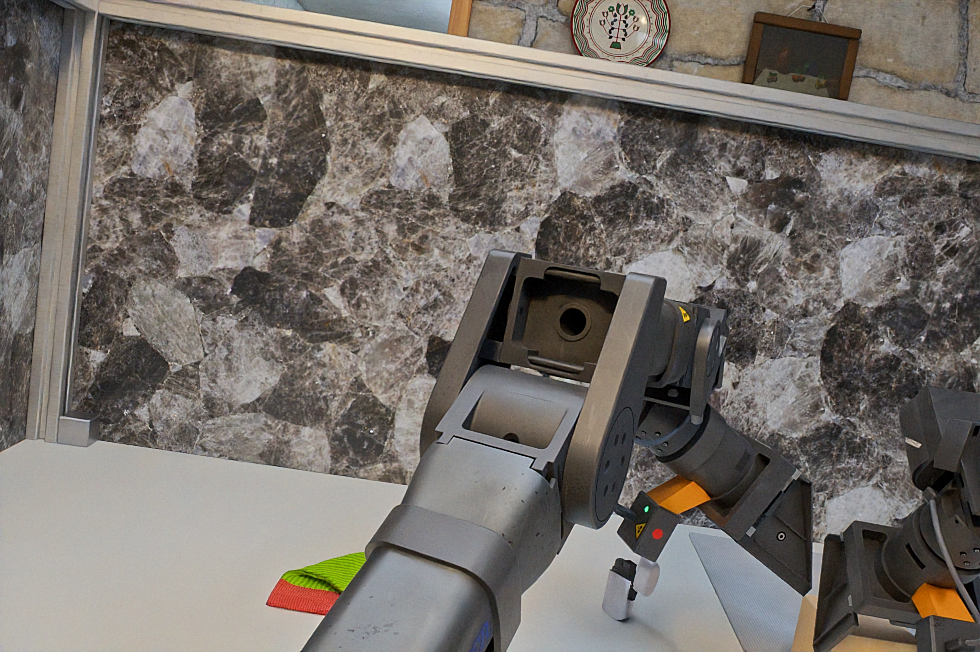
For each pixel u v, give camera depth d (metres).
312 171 1.107
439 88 1.097
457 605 0.316
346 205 1.113
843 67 1.910
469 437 0.378
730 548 1.102
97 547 0.832
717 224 1.127
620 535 0.712
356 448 1.155
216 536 0.902
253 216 1.112
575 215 1.121
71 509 0.910
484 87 1.098
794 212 1.127
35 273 1.067
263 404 1.144
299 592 0.795
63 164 1.066
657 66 1.923
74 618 0.698
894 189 1.126
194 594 0.771
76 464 1.044
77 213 1.070
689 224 1.126
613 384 0.383
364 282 1.126
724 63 1.926
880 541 0.700
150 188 1.105
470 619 0.318
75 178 1.062
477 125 1.104
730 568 1.032
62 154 1.059
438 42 1.051
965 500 0.581
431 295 1.131
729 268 1.135
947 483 0.641
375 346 1.138
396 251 1.122
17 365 1.056
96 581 0.765
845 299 1.144
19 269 1.026
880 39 1.920
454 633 0.310
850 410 1.163
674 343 0.545
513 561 0.338
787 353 1.151
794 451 1.169
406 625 0.308
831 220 1.130
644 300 0.398
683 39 1.915
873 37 1.920
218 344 1.133
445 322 1.136
